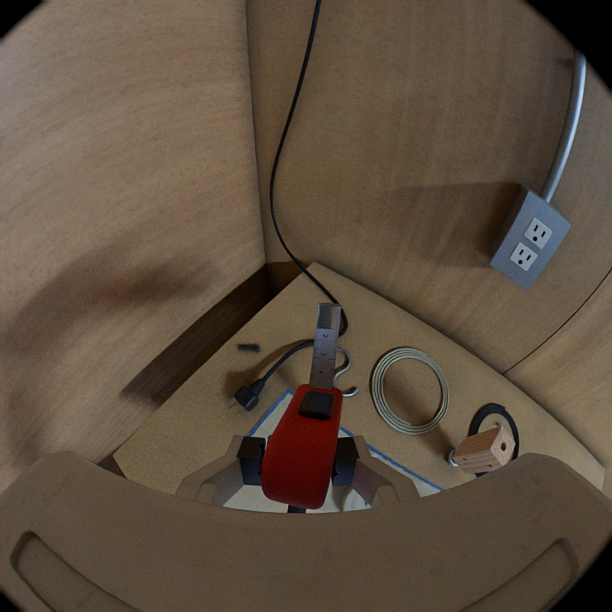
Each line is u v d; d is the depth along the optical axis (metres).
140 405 0.489
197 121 0.260
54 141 0.115
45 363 0.232
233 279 0.569
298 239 0.501
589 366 0.129
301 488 0.064
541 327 0.208
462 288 0.302
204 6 0.093
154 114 0.202
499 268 0.198
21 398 0.191
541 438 0.202
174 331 0.485
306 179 0.374
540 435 0.206
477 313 0.303
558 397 0.206
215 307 0.567
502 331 0.277
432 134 0.187
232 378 0.335
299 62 0.201
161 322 0.440
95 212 0.223
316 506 0.064
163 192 0.299
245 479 0.079
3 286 0.134
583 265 0.107
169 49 0.134
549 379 0.220
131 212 0.273
